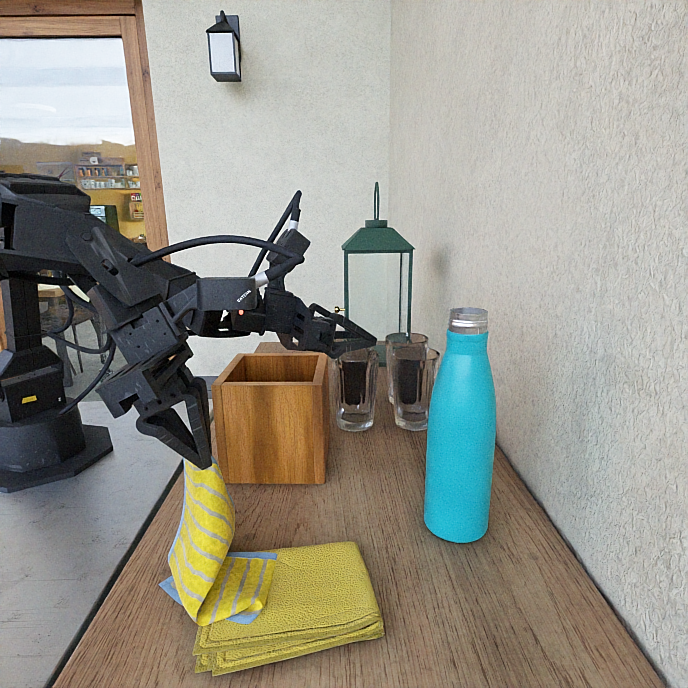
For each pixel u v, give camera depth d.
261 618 0.394
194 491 0.430
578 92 0.477
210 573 0.397
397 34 1.836
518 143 0.636
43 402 0.745
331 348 0.555
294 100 2.126
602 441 0.442
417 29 1.394
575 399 0.492
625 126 0.401
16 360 0.694
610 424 0.429
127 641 0.390
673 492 0.349
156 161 2.311
